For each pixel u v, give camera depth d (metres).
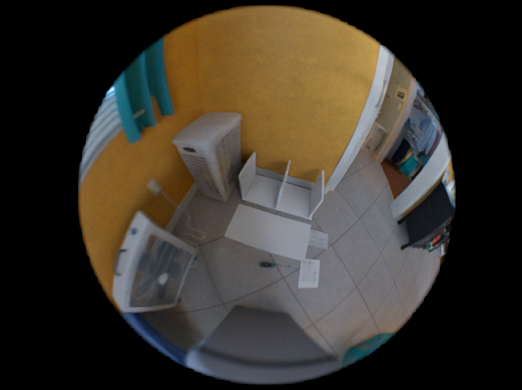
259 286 0.687
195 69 0.474
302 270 0.758
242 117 0.802
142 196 0.510
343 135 0.674
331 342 0.370
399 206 0.939
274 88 0.579
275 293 0.662
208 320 0.490
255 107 0.717
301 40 0.274
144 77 0.165
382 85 0.299
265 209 1.020
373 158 1.711
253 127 0.851
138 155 0.415
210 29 0.203
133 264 0.240
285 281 0.713
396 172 1.621
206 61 0.444
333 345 0.343
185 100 0.577
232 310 0.466
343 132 0.658
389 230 0.924
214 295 0.615
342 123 0.614
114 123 0.190
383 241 0.857
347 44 0.189
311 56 0.348
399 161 1.491
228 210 0.992
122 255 0.227
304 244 0.854
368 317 0.437
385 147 1.384
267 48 0.361
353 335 0.359
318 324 0.502
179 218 0.907
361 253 0.811
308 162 0.955
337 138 0.709
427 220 0.468
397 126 0.993
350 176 1.333
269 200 1.049
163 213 0.722
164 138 0.564
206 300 0.583
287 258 0.808
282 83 0.541
